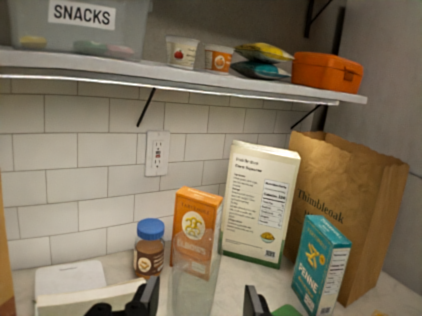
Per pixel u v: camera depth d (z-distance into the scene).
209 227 0.728
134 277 0.732
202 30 0.791
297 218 0.872
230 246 0.863
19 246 0.650
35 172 0.636
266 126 1.012
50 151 0.645
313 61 0.824
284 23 0.949
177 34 0.755
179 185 0.869
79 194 0.709
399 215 0.902
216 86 0.584
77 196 0.707
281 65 0.990
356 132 1.031
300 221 0.864
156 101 0.759
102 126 0.698
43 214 0.669
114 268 0.749
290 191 0.795
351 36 1.029
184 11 0.749
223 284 0.760
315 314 0.674
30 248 0.668
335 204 0.764
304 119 1.118
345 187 0.735
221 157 0.933
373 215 0.676
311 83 0.838
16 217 0.632
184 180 0.874
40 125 0.619
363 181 0.689
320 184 0.799
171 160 0.830
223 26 0.825
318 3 1.013
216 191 0.959
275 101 1.005
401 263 0.893
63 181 0.679
